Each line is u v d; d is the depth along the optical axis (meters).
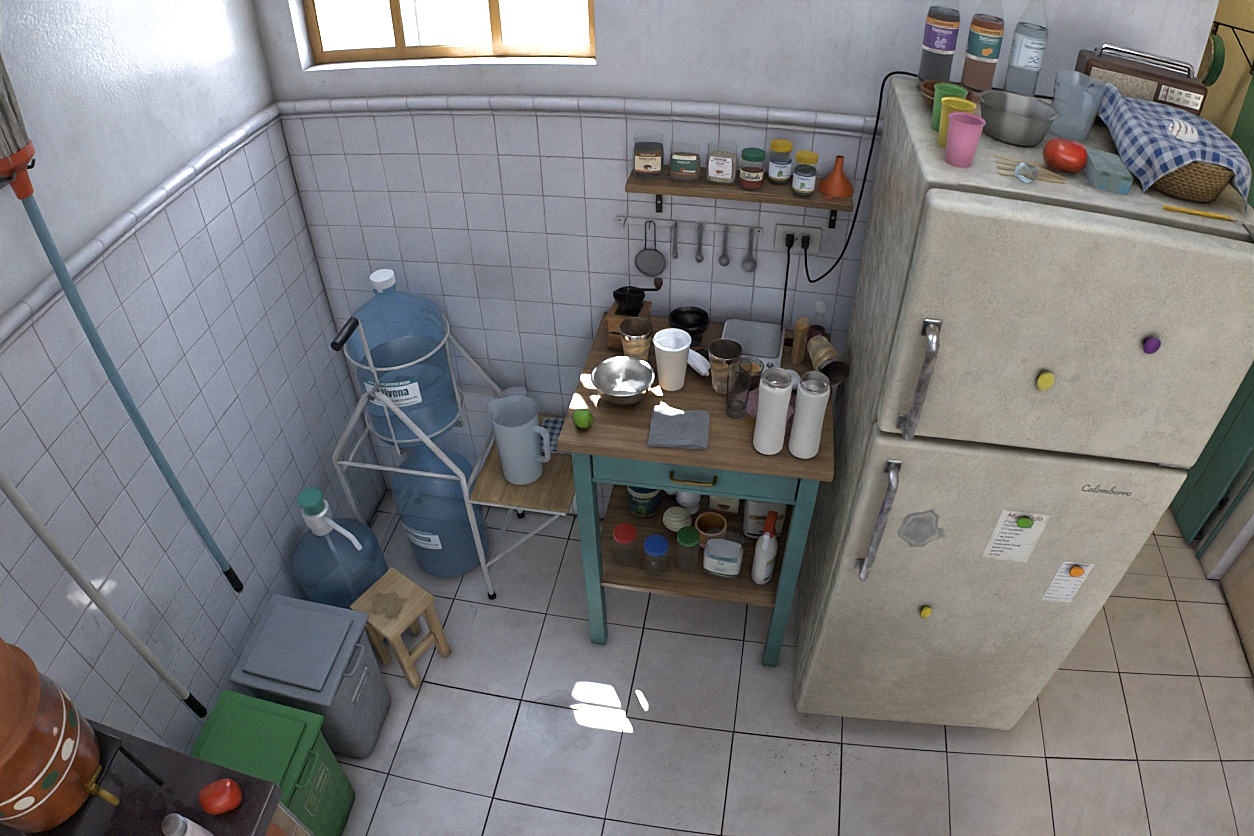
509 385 2.389
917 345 1.213
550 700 2.224
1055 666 1.759
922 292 1.147
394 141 1.874
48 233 1.121
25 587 1.207
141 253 1.449
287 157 1.933
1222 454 2.397
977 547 1.510
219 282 1.735
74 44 1.152
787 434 1.768
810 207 1.691
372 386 1.996
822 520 2.054
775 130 1.714
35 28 1.053
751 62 1.620
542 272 2.088
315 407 2.273
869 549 1.493
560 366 2.305
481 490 2.171
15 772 0.806
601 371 1.862
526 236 2.017
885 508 1.404
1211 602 2.401
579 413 1.759
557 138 1.813
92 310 1.331
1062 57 1.468
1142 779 1.953
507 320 2.218
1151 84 1.241
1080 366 1.179
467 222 2.014
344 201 2.018
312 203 2.035
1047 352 1.174
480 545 2.306
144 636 1.561
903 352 1.228
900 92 1.393
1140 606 2.410
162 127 1.447
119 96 1.301
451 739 2.122
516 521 2.734
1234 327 1.067
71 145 1.206
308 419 2.240
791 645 2.360
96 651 1.404
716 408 1.834
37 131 1.118
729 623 2.424
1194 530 2.542
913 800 1.972
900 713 2.004
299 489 2.224
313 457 2.291
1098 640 2.321
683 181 1.745
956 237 1.074
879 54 1.555
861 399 1.582
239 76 1.669
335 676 1.806
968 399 1.267
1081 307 1.107
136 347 1.476
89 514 1.378
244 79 1.691
